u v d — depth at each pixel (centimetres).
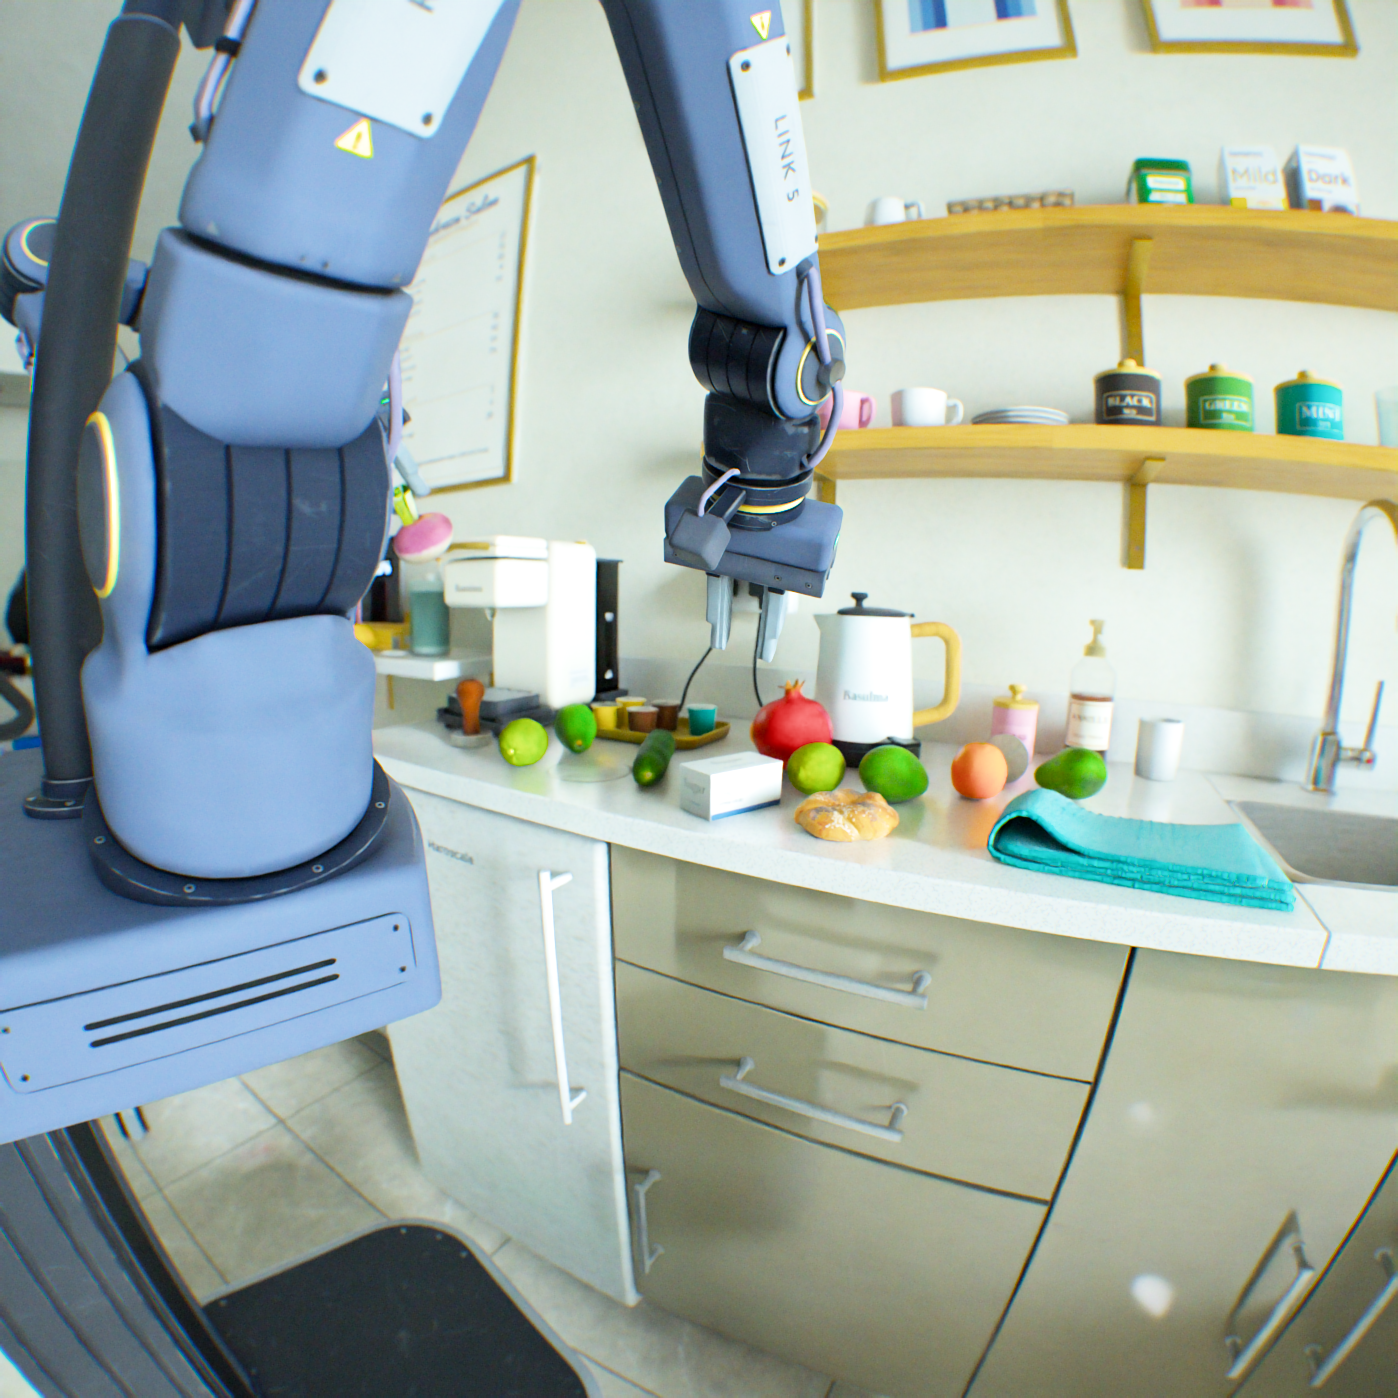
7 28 81.1
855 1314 60.8
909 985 53.3
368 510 23.4
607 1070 71.0
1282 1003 38.7
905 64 80.8
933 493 93.3
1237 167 56.0
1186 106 64.3
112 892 21.6
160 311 14.9
